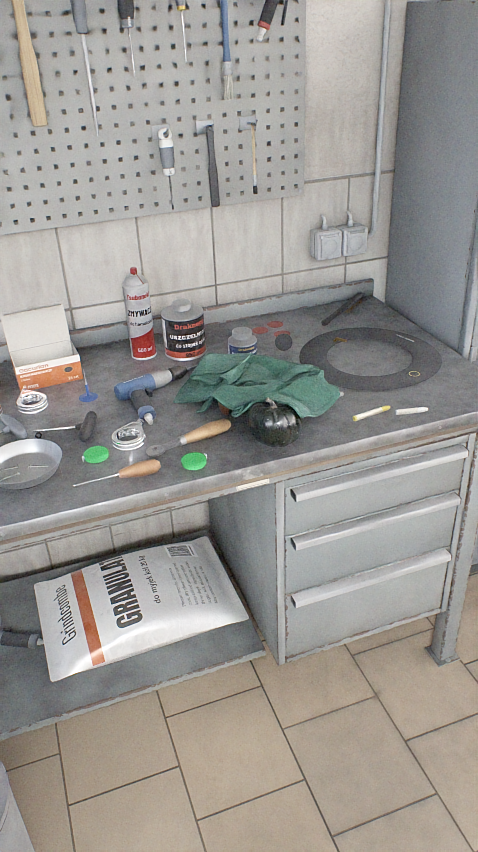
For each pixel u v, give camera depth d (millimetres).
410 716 1857
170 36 1557
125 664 1762
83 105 1565
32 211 1639
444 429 1479
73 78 1532
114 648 1732
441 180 1724
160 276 1849
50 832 1635
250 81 1663
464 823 1615
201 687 1961
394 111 1848
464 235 1685
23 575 2177
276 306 1976
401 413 1484
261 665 2017
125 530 2229
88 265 1769
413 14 1690
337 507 1550
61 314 1701
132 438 1452
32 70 1450
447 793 1676
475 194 1614
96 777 1746
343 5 1673
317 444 1405
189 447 1414
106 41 1519
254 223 1866
